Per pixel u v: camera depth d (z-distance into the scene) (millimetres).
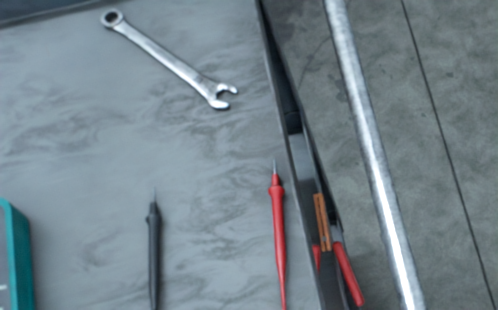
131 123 831
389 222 731
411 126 1754
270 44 1038
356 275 1628
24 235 772
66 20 882
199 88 839
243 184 801
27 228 782
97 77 853
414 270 717
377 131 771
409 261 719
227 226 785
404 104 1775
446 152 1733
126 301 758
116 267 771
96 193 802
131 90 846
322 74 1810
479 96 1778
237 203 794
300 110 1135
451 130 1748
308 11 1876
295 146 1206
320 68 1816
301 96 1789
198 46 865
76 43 870
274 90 797
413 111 1768
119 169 811
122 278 767
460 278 1620
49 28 879
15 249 745
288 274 764
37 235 786
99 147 821
